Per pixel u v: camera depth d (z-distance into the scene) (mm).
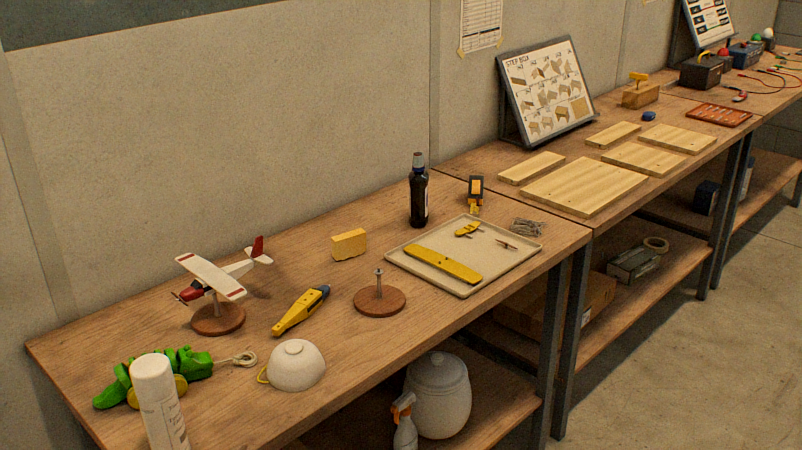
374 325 1490
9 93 1265
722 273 3266
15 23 1233
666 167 2181
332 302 1570
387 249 1781
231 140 1663
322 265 1715
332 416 2077
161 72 1474
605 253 2910
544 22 2444
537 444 2221
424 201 1844
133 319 1521
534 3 2363
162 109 1505
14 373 1457
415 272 1660
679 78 3015
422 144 2185
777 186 3479
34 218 1378
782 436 2327
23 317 1431
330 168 1932
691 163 2253
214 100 1592
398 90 2023
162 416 1093
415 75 2054
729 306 3023
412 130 2128
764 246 3487
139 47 1420
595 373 2646
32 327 1453
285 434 1220
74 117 1371
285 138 1781
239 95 1636
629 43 2959
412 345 1426
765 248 3469
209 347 1429
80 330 1486
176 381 1270
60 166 1383
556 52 2509
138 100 1458
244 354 1387
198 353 1341
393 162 2114
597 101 2845
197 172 1624
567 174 2143
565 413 2288
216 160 1651
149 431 1110
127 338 1459
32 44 1267
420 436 1998
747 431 2353
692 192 3429
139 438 1200
